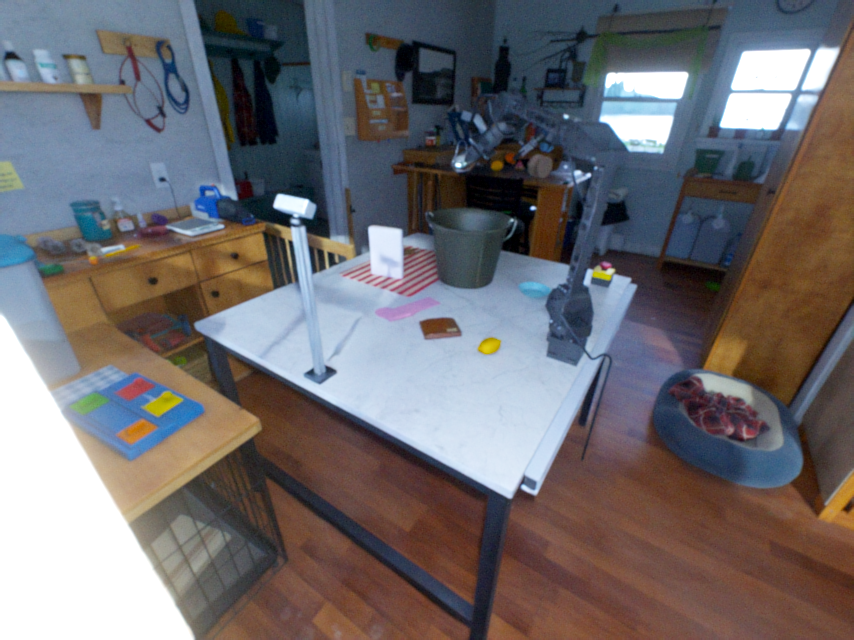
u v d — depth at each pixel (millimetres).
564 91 3962
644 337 2674
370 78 2873
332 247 1934
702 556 1379
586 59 3755
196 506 1457
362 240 3294
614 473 1683
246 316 1245
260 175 4490
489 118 1253
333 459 1724
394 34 2950
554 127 969
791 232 1753
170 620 70
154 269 1616
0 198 1498
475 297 1394
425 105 3496
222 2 3685
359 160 3010
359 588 1270
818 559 1376
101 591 58
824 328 1826
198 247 1729
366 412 871
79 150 1648
